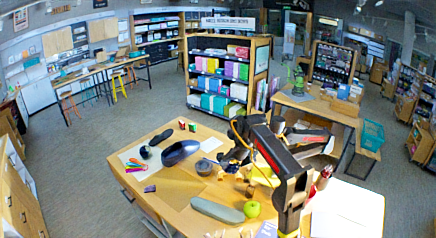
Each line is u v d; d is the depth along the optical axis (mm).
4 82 2653
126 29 5765
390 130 2718
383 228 1119
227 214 711
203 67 2990
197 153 1128
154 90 4525
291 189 371
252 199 822
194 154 1120
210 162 984
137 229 1458
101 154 2393
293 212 394
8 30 2319
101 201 1688
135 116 3380
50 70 3930
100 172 2080
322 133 808
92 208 1582
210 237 617
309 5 7459
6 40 2380
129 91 4546
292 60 7713
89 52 4964
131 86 4652
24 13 2571
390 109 3587
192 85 3285
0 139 1094
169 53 7448
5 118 1610
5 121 1616
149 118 3308
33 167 1930
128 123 3158
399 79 3642
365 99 4115
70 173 1985
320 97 2246
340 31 7131
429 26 2827
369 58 6571
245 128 550
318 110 1920
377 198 679
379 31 5700
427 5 1665
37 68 3620
